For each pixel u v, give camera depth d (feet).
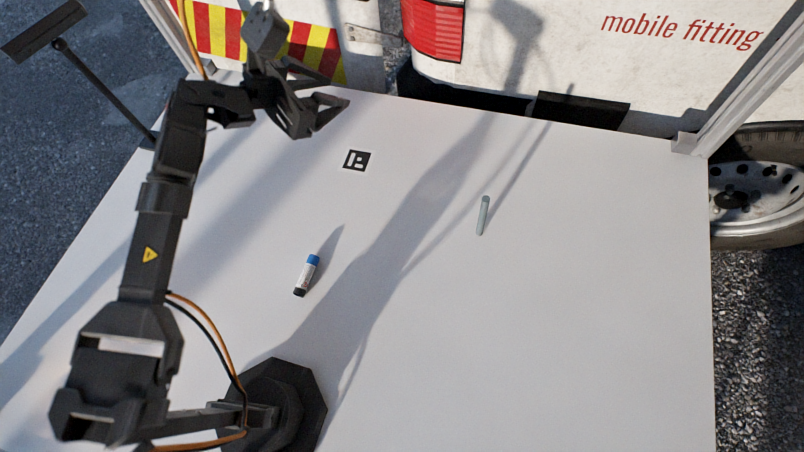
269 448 2.258
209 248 3.154
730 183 4.163
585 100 3.506
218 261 3.096
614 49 3.056
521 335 2.654
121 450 2.560
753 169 3.973
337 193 3.274
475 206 3.109
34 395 2.764
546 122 3.403
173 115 1.472
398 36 3.879
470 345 2.654
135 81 7.769
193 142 1.432
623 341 2.581
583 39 3.059
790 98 2.987
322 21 4.033
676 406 2.395
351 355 2.694
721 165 4.096
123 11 8.825
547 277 2.811
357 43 4.121
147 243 1.418
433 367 2.614
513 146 3.325
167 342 1.313
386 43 3.966
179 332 1.392
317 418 2.512
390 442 2.445
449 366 2.608
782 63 2.333
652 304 2.667
